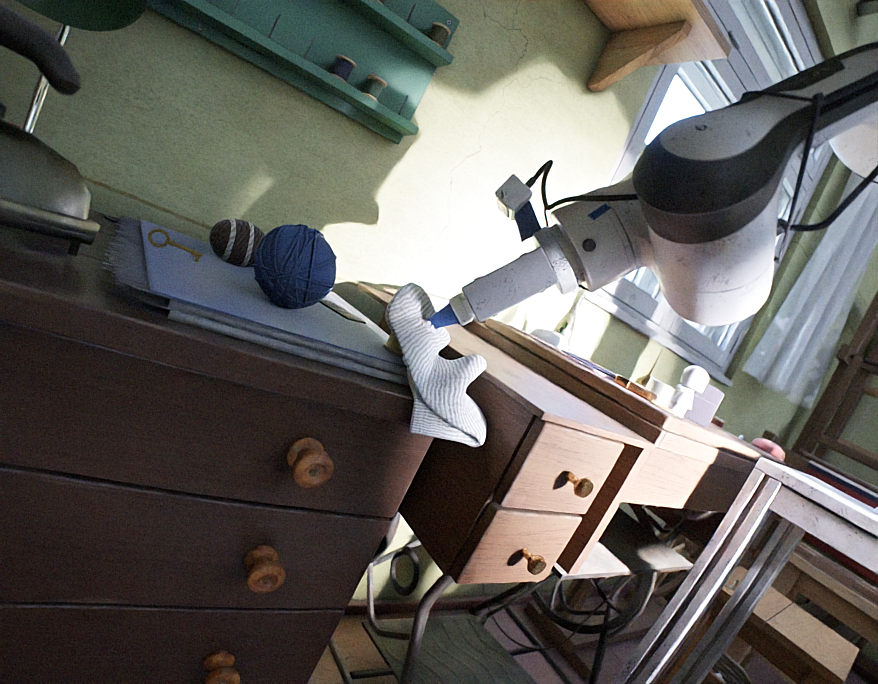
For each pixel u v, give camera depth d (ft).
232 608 1.473
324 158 2.371
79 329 0.946
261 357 1.171
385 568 3.662
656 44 2.546
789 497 1.827
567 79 2.850
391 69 2.312
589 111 3.016
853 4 3.991
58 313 0.915
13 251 1.014
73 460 1.071
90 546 1.163
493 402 1.590
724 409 5.471
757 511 1.901
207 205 2.191
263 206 2.319
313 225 2.474
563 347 2.654
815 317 4.880
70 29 1.522
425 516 1.690
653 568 2.411
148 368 1.089
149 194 2.050
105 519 1.159
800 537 2.653
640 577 4.710
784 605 3.532
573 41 2.769
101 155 1.898
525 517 1.527
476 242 2.979
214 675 1.409
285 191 2.343
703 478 2.164
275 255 1.377
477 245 2.991
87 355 1.011
